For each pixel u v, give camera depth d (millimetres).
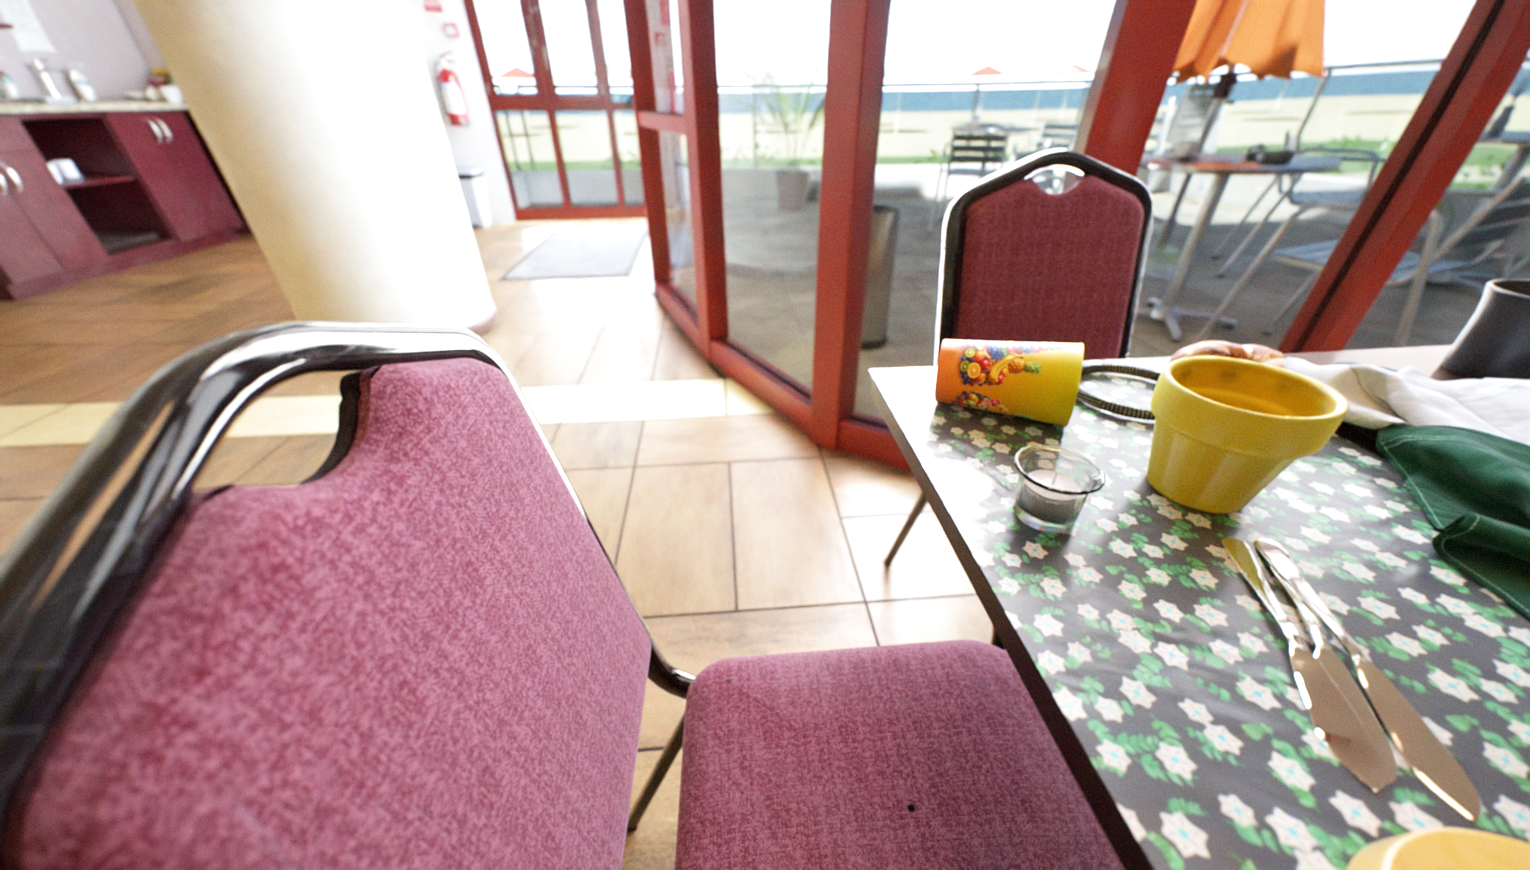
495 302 3195
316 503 245
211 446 221
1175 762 276
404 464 299
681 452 1859
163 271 3693
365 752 235
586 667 438
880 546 1471
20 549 177
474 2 4369
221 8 1847
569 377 2351
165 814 173
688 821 513
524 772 333
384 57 2120
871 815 500
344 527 251
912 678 618
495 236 4652
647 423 2022
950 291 1012
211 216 4231
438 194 2412
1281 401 432
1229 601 361
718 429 1983
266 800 197
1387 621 349
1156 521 426
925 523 1547
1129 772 272
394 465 293
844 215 1475
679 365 2445
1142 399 593
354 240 2239
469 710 298
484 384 390
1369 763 276
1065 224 984
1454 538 392
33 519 184
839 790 517
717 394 2211
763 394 2135
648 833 907
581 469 1782
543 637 387
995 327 1027
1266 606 353
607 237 4558
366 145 2140
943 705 589
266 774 199
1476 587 373
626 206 5208
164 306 3116
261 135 2023
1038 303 1023
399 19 2181
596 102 4792
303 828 207
